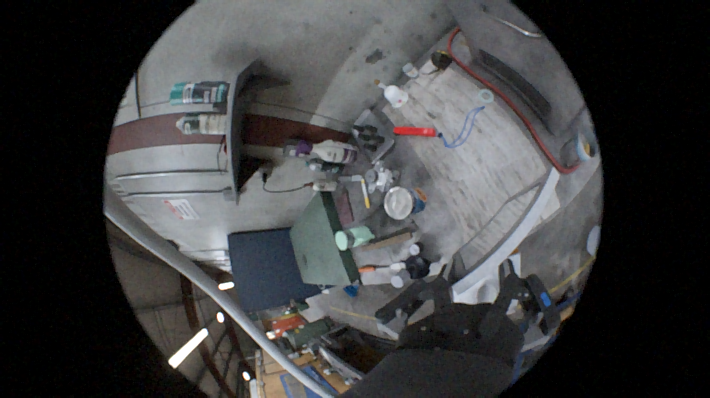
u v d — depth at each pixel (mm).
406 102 436
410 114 431
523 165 175
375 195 579
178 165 314
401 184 484
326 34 230
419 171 429
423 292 99
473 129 277
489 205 260
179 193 414
